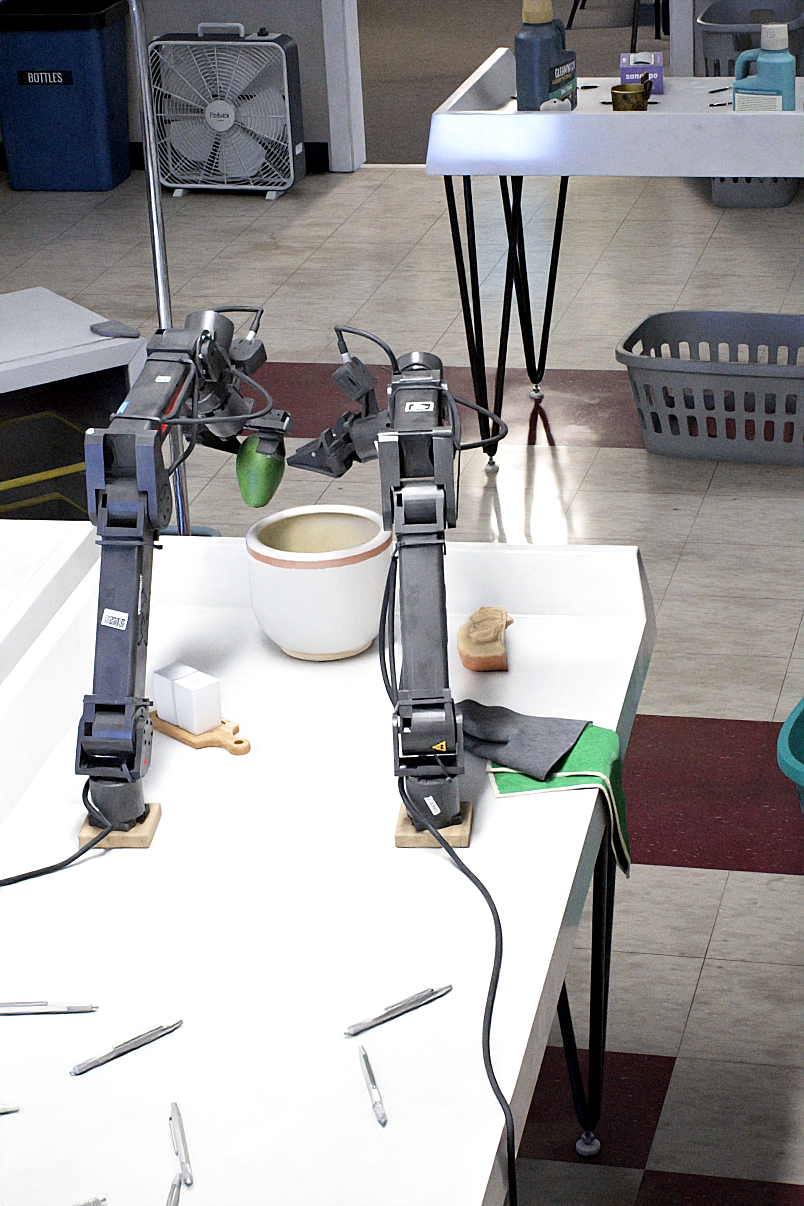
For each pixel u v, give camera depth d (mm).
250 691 3570
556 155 6294
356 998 2845
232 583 3832
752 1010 4368
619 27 11705
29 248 8918
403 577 3170
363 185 9433
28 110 9498
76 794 3321
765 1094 4146
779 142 6158
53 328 5080
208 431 3536
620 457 6771
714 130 6188
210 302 8225
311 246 8743
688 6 9102
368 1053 2746
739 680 5524
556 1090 4189
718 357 6951
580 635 3676
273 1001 2849
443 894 3039
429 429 3191
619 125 6240
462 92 6531
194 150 9430
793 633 5724
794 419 6580
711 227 8680
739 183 8837
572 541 6273
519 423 7049
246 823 3224
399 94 10734
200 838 3196
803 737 4797
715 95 6708
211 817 3244
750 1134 4051
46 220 9239
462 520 6435
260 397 7365
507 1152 2613
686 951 4550
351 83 9530
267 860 3136
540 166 6309
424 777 3136
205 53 9342
